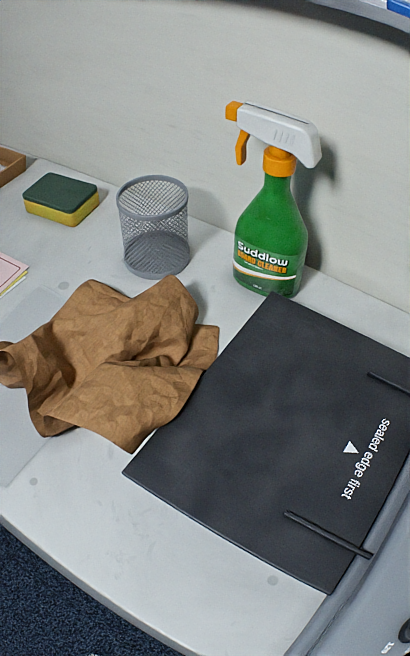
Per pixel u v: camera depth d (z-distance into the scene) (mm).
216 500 412
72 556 425
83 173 794
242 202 668
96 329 526
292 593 403
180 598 402
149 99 635
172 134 656
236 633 380
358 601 311
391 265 593
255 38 491
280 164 492
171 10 517
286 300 551
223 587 409
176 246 675
